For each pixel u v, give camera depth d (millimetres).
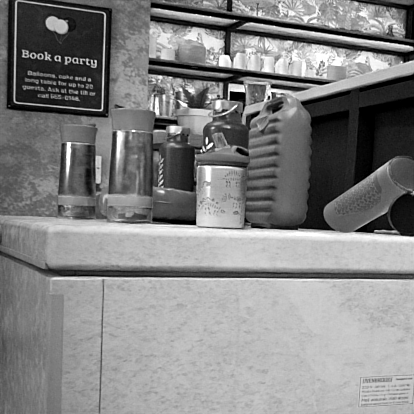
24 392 1195
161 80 4854
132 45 2297
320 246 1150
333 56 5296
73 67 2231
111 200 1430
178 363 1085
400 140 1708
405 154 1691
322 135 2015
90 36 2239
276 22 4763
